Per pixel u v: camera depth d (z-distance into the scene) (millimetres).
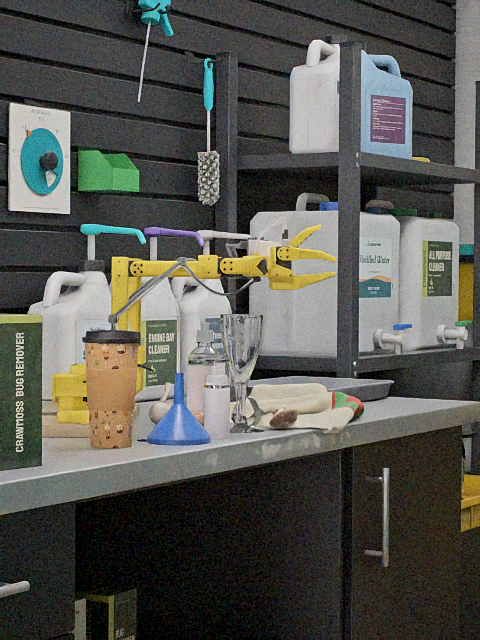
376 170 3318
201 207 3279
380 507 2695
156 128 3130
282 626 2674
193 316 3027
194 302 3041
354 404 2540
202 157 3194
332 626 2622
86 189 2899
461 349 3638
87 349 2127
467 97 4371
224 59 3294
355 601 2622
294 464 2654
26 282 2792
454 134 4391
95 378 2118
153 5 3030
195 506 2764
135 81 3088
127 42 3041
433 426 2781
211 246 3316
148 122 3130
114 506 2860
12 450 1885
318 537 2632
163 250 3161
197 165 3288
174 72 3181
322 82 3227
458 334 3587
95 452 2077
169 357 2954
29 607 1880
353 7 3849
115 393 2115
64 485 1869
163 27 3088
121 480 1969
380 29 3979
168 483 2167
